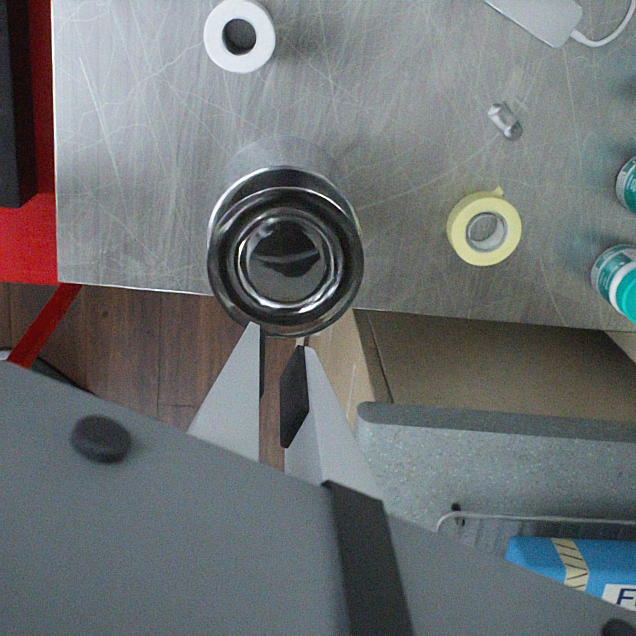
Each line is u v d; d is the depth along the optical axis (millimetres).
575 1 540
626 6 543
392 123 569
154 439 82
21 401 77
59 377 1582
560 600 94
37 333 1133
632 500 674
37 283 1372
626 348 769
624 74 562
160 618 61
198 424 131
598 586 618
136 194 582
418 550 88
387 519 91
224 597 67
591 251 618
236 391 149
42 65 1204
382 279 620
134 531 69
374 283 621
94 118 557
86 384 1606
